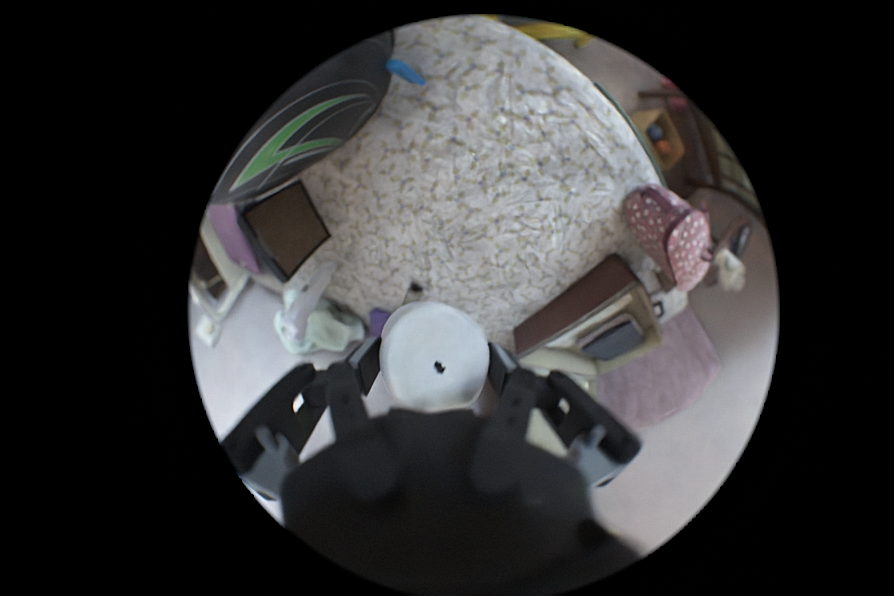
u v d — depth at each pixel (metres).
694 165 0.294
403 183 0.223
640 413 0.552
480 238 0.318
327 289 0.400
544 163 0.201
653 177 0.170
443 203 0.258
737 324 0.235
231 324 0.208
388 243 0.311
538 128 0.157
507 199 0.255
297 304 0.228
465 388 0.104
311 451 0.253
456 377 0.103
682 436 0.330
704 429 0.244
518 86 0.106
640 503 0.289
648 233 0.187
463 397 0.100
